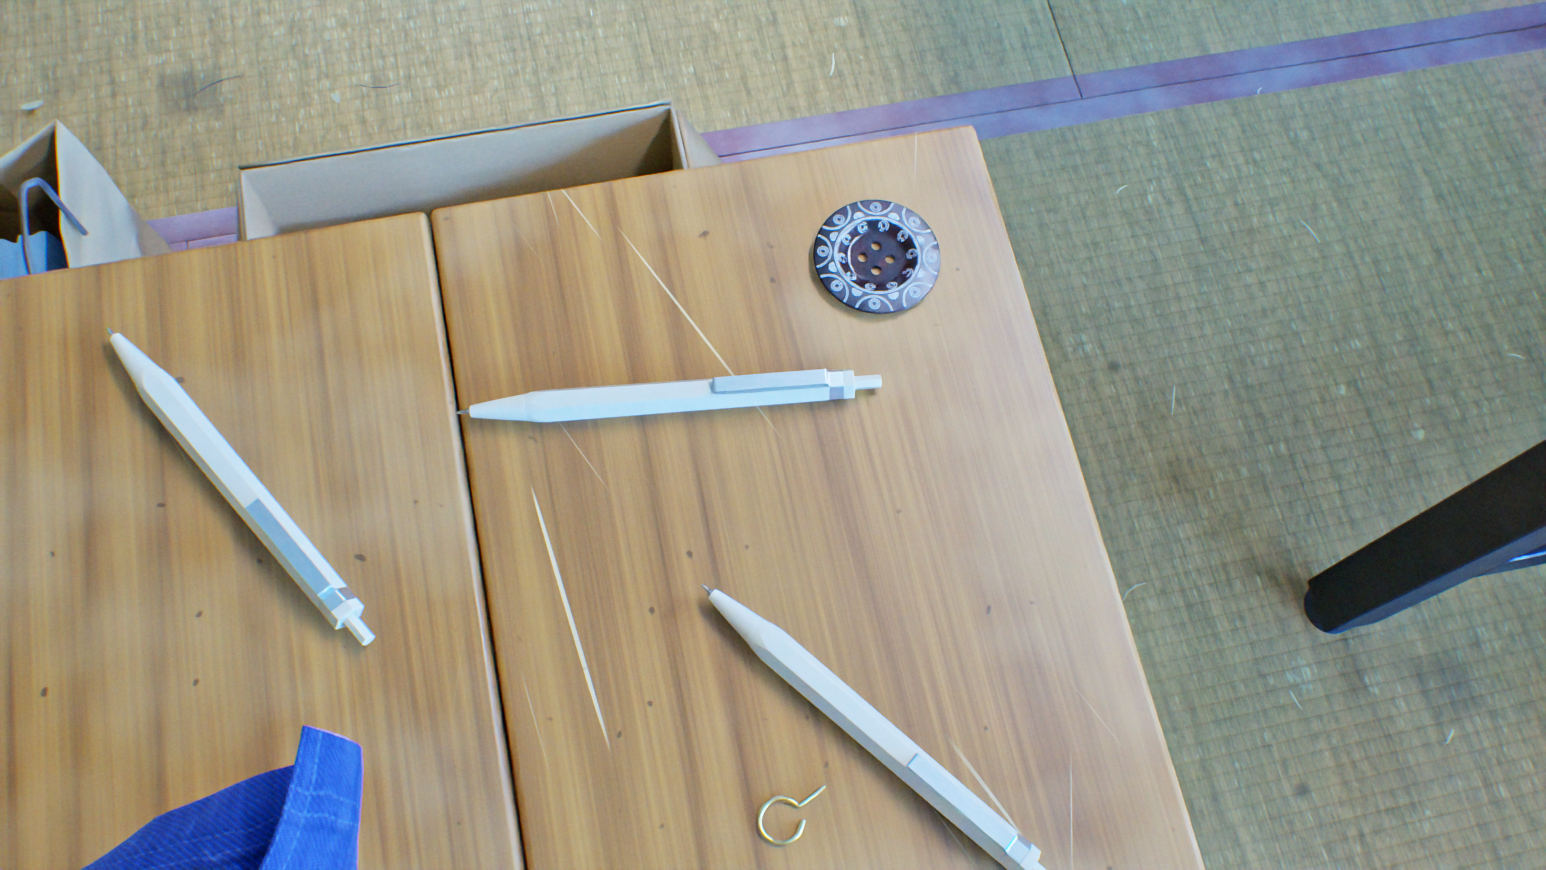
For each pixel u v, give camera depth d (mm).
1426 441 1227
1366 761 1120
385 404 436
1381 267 1289
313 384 437
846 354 452
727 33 1337
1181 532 1182
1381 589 1034
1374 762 1120
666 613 417
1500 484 869
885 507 434
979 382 451
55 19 1296
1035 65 1347
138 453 425
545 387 441
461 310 449
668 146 1082
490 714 403
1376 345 1258
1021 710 413
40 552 412
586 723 404
